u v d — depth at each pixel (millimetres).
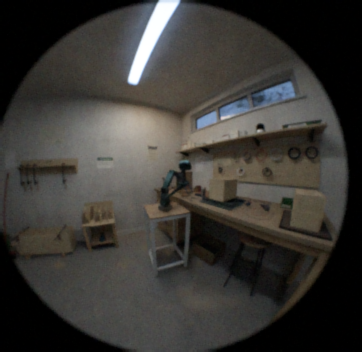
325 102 349
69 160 1267
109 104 1504
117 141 1652
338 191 356
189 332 379
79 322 319
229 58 766
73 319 321
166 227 1760
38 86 712
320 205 281
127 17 364
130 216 1839
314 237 265
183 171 703
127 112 1682
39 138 983
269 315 341
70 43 425
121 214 1754
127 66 924
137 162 1858
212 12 325
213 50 706
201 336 339
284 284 541
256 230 566
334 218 363
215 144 1368
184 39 616
